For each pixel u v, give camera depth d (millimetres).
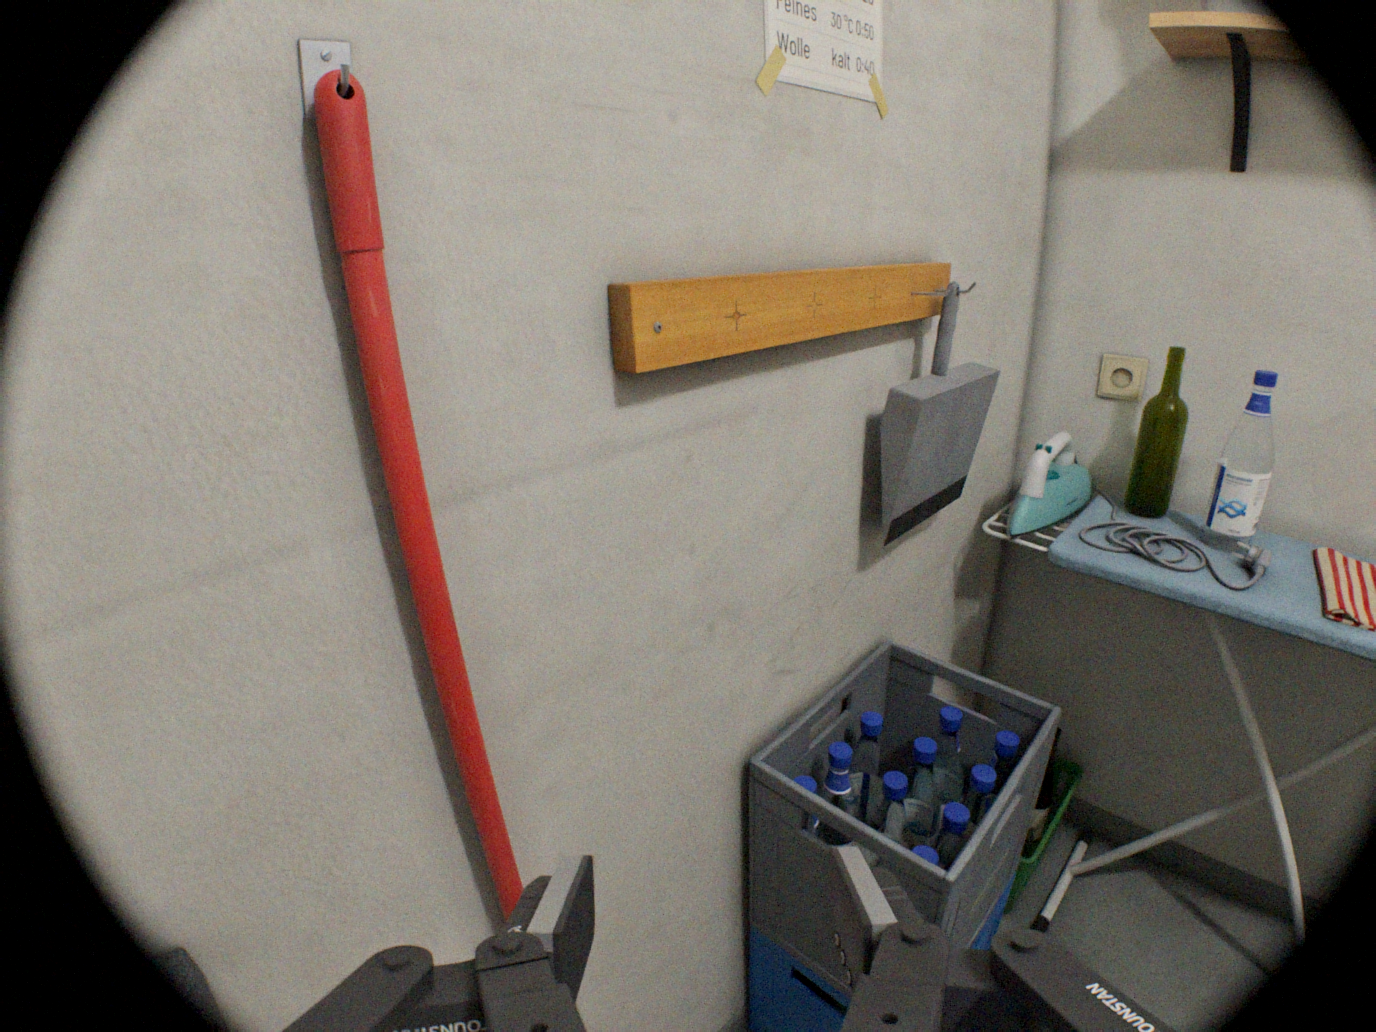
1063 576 1335
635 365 508
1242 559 898
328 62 324
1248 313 973
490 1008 83
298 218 340
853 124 679
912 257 834
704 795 783
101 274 276
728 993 989
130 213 278
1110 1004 83
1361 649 704
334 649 415
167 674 340
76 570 295
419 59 361
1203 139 939
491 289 437
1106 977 1100
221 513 347
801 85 605
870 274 718
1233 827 1193
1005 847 833
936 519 1100
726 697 765
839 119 660
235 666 369
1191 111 937
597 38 442
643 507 591
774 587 783
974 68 845
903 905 127
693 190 543
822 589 870
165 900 353
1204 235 985
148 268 292
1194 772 1232
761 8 544
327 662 413
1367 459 897
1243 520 918
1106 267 1111
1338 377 901
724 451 655
